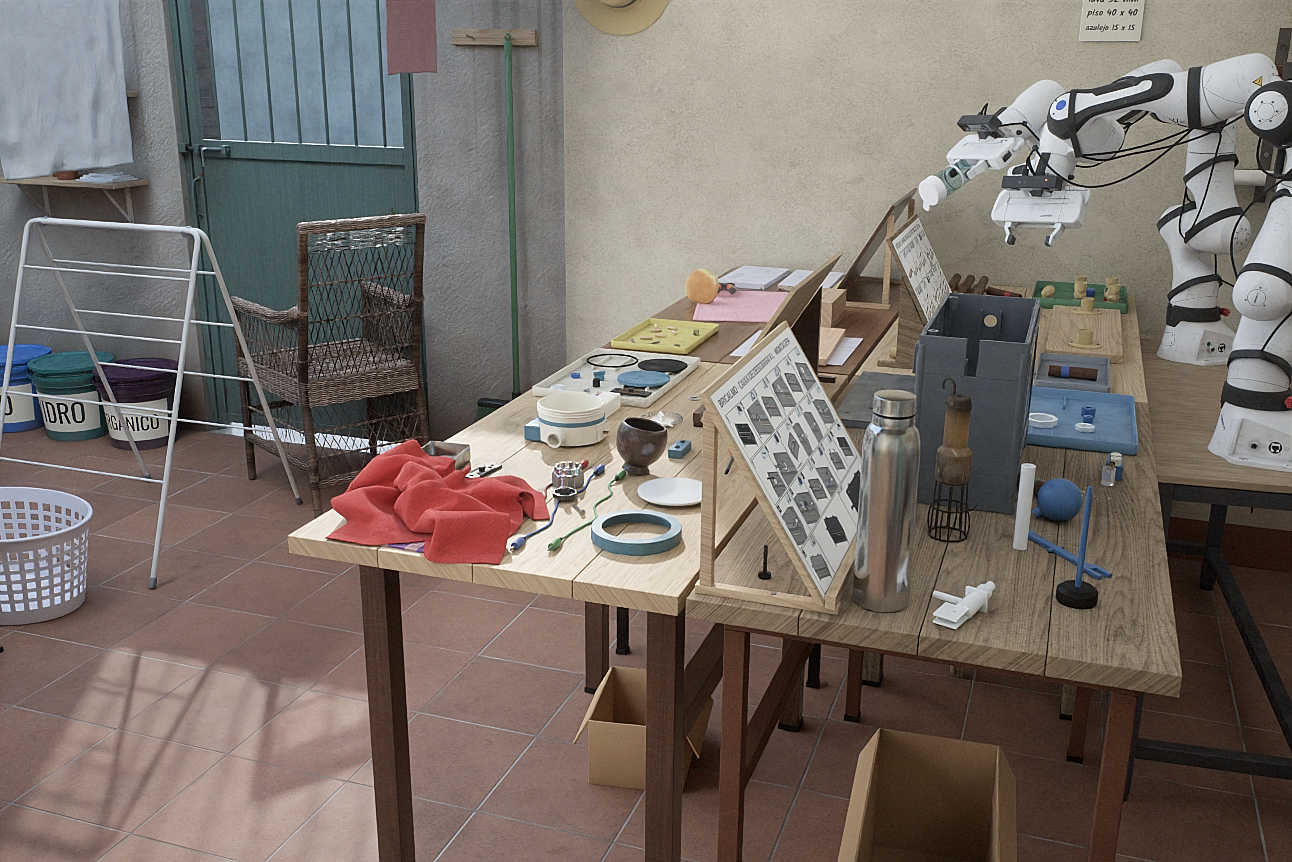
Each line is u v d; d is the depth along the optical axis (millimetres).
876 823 2383
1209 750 2486
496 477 1922
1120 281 3598
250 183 4548
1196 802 2550
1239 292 2293
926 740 2304
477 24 4031
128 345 4895
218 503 4138
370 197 4398
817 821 2476
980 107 3591
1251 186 3415
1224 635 3275
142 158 4619
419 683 2993
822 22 3670
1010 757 2705
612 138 3988
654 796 1854
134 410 4597
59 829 2429
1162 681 1426
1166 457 2431
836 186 3793
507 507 1872
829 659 3127
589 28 3910
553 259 4178
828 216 3827
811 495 1679
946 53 3580
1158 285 3567
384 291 4292
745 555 1740
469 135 4152
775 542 1787
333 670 3051
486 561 1705
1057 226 2583
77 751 2695
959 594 1623
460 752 2705
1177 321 3154
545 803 2527
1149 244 3544
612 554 1740
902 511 1527
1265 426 2374
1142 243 3549
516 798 2542
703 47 3808
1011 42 3514
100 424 4795
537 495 1950
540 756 2693
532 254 4199
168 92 4499
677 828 1885
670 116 3904
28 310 5017
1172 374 3046
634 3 3817
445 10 4054
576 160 4050
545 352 4288
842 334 2990
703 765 2664
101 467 4473
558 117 4029
